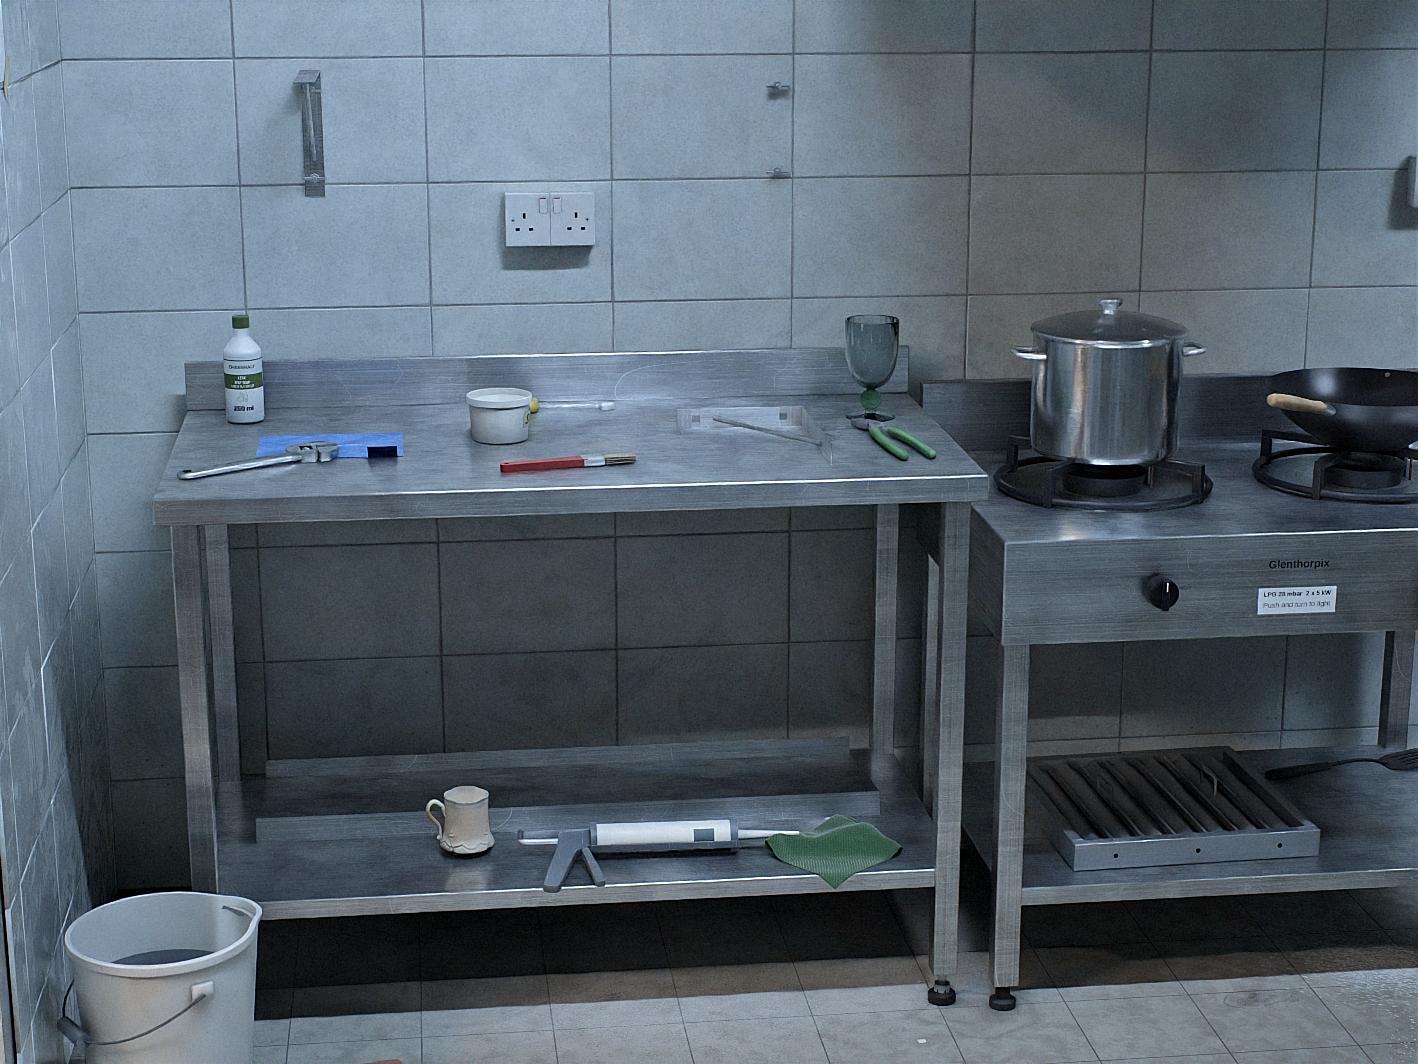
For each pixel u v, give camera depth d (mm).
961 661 3622
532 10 3912
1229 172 4124
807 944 3990
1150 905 4143
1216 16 4051
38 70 3607
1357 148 4139
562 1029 3691
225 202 3931
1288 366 4224
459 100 3934
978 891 4202
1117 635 3592
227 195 3928
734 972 3886
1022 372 4168
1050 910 4123
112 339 3964
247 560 4086
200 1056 3273
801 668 4257
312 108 3906
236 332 3828
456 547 4124
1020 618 3566
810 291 4086
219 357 3993
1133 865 3787
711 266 4054
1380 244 4188
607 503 3469
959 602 3597
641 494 3472
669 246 4037
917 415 3917
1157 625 3596
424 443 3722
